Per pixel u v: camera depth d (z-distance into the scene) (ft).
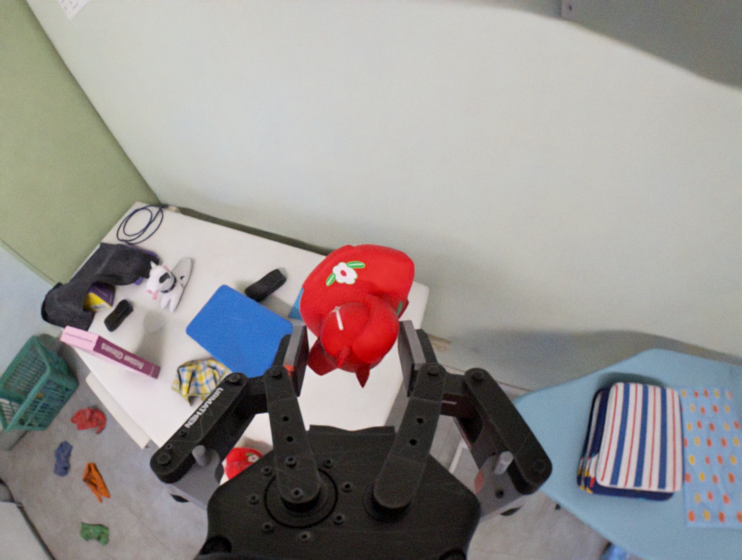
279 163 2.002
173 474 0.240
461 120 1.003
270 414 0.287
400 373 1.270
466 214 1.338
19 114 2.226
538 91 0.650
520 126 0.811
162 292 2.072
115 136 3.146
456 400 0.252
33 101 2.300
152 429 1.525
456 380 0.271
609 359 0.861
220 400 0.344
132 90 2.246
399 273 0.497
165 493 3.172
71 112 2.655
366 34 0.990
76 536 2.711
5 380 4.585
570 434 0.465
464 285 1.745
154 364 1.758
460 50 0.788
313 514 0.169
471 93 0.884
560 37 0.426
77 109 2.699
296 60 1.291
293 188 2.132
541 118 0.709
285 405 0.295
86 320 2.338
